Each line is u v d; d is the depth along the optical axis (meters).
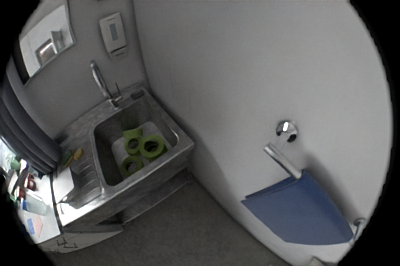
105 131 0.649
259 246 0.694
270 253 0.604
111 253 0.571
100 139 0.603
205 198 1.084
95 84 0.523
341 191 0.095
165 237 0.815
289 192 0.148
